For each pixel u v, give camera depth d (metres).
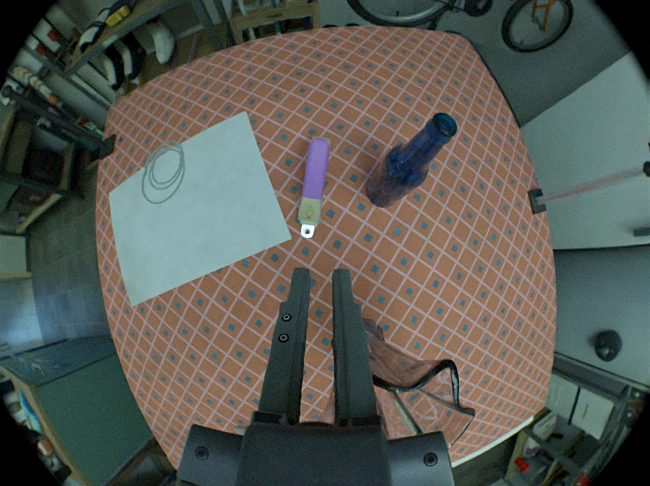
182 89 0.414
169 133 0.405
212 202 0.394
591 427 0.322
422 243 0.393
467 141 0.411
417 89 0.418
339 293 0.124
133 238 0.386
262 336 0.378
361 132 0.407
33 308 1.058
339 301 0.119
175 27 0.713
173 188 0.395
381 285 0.387
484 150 0.410
